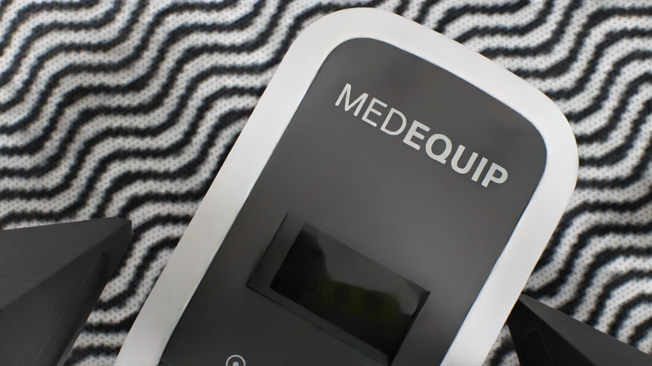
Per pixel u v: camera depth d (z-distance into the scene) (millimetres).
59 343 80
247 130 93
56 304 73
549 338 95
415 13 148
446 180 88
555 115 91
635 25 146
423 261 87
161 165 147
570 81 145
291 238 90
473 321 86
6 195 147
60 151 148
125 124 148
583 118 144
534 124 88
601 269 142
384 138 89
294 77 91
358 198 88
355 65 89
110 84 149
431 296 87
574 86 145
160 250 145
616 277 141
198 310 87
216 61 148
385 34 90
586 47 146
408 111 89
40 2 151
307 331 87
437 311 86
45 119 149
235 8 149
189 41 149
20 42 150
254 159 90
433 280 87
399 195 88
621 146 144
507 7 147
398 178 88
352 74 89
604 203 143
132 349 91
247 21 149
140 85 148
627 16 146
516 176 88
